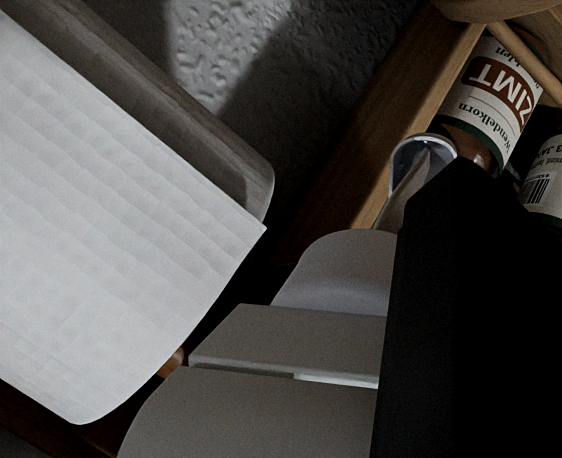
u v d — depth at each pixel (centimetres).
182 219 14.2
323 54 32.6
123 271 13.8
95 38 14.8
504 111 29.7
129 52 15.5
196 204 14.3
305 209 28.6
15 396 23.6
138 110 14.5
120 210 13.7
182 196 14.2
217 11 30.3
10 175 13.0
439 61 27.4
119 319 14.0
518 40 29.2
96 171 13.6
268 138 30.7
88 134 13.5
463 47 27.4
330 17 33.0
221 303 19.4
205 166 15.0
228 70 30.2
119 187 13.7
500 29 29.0
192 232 14.3
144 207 13.9
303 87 31.9
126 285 13.9
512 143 30.3
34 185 13.1
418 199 5.2
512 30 29.2
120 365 14.3
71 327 13.9
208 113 16.6
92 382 14.6
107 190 13.6
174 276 14.1
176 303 14.2
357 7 33.8
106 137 13.6
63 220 13.4
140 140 13.8
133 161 13.8
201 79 29.6
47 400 15.7
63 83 13.3
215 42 30.1
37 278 13.5
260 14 31.3
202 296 14.3
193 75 29.5
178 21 29.4
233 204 14.5
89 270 13.6
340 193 26.7
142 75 15.2
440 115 29.6
